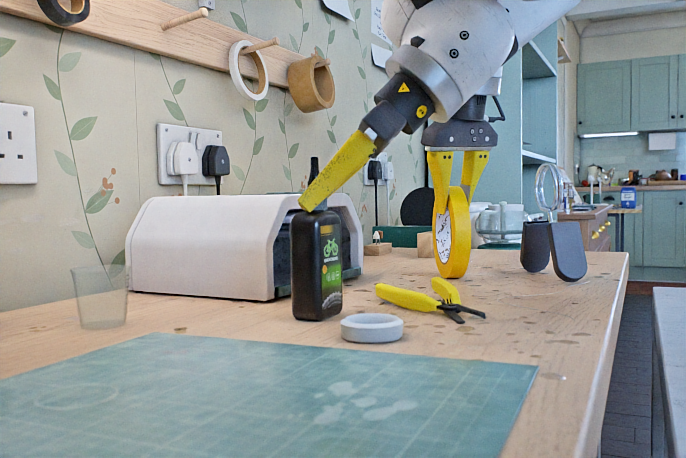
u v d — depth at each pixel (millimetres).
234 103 1068
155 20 869
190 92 964
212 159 971
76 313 612
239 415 317
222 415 317
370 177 1560
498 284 744
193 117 971
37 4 700
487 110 1878
